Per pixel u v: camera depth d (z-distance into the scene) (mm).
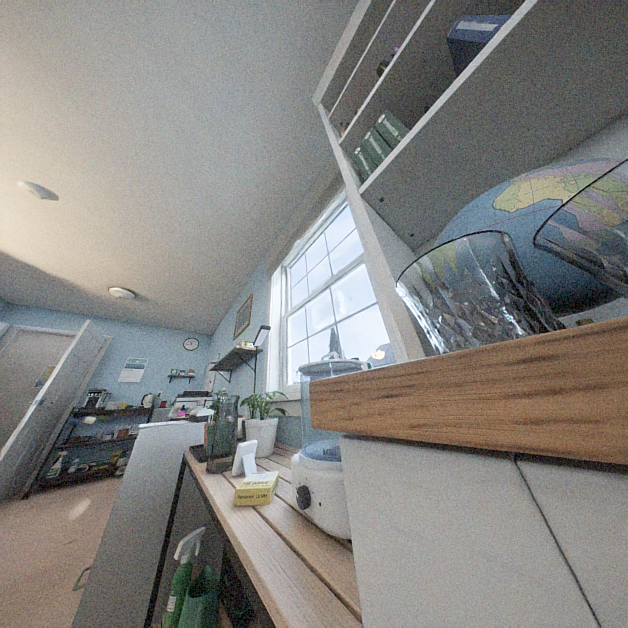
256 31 810
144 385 3062
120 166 1223
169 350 3497
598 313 257
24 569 967
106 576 588
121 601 586
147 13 759
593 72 241
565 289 178
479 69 234
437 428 53
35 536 1235
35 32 783
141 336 3321
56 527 1322
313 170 1308
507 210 193
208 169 1266
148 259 1980
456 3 334
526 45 219
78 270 2069
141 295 2579
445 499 57
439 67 399
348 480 85
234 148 1172
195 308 2997
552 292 184
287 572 182
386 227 404
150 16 765
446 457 59
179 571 582
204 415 949
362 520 75
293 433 794
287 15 780
